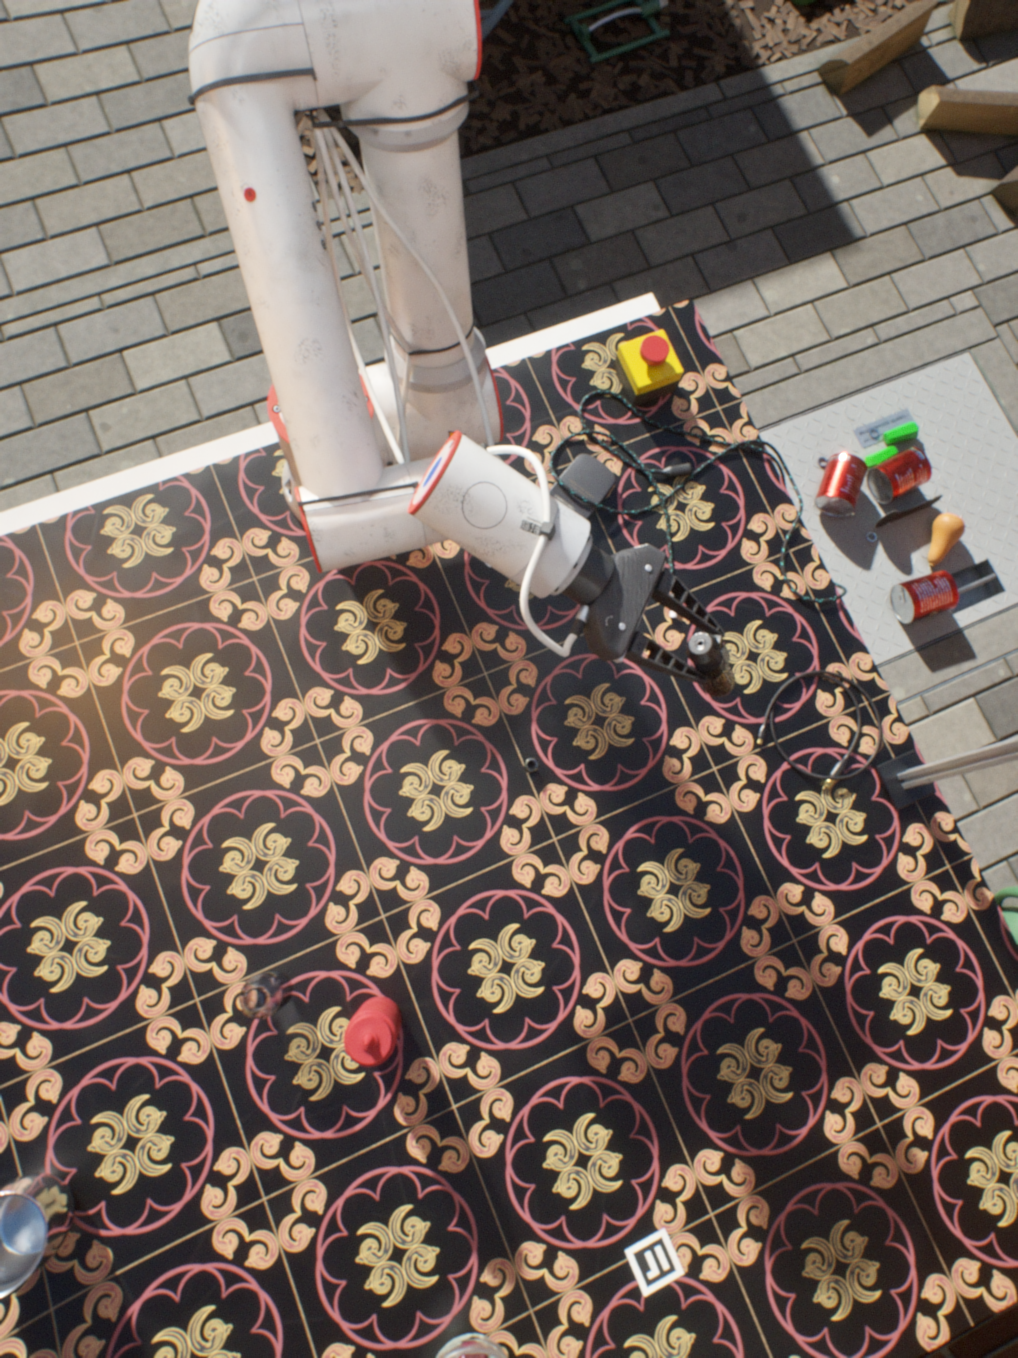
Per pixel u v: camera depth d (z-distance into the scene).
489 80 2.418
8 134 2.256
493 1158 1.122
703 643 0.866
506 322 2.258
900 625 2.168
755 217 2.389
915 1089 1.183
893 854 1.250
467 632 1.268
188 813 1.182
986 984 1.221
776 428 2.257
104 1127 1.094
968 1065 1.196
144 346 2.160
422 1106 1.129
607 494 1.325
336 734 1.221
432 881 1.189
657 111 2.437
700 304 2.316
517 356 1.374
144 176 2.261
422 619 1.267
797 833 1.245
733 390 1.389
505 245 2.305
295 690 1.229
